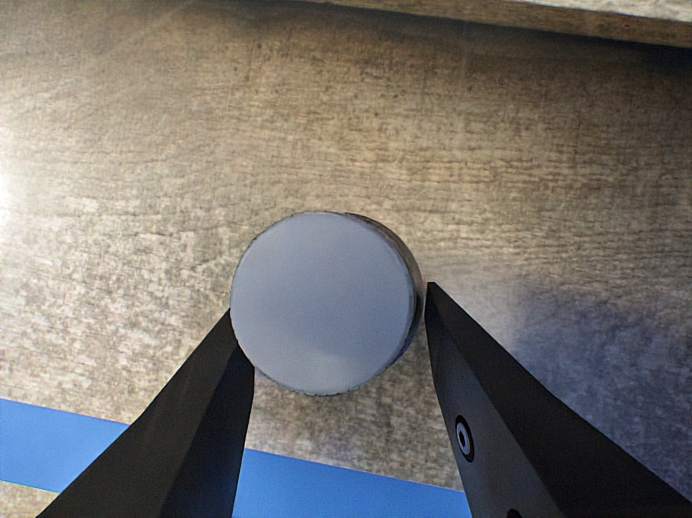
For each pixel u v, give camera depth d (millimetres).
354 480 171
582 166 169
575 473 71
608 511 65
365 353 86
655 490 69
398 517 170
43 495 179
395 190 174
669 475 164
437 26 174
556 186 170
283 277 88
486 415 86
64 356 180
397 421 171
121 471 73
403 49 175
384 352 86
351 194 175
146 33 182
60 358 181
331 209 175
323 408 173
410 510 169
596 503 67
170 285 178
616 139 169
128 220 180
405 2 176
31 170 184
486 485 91
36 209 183
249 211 177
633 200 168
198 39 181
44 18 185
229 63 180
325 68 177
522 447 75
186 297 178
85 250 181
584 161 169
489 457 87
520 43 172
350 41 177
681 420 164
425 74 174
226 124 179
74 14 185
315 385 87
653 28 169
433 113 174
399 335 86
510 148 171
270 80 178
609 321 167
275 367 87
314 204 176
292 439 173
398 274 86
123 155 181
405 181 173
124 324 179
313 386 87
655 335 166
